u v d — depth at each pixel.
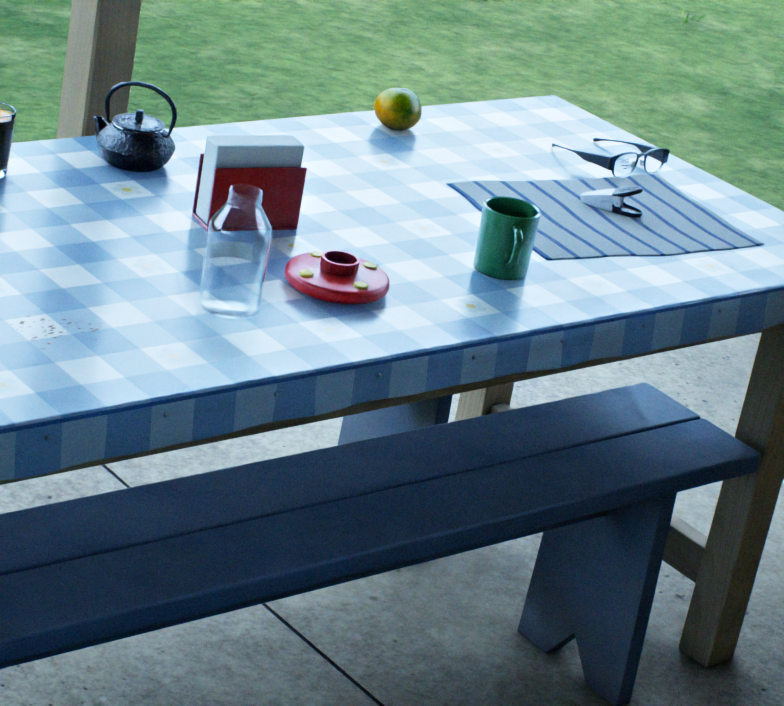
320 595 3.560
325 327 2.709
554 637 3.490
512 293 2.923
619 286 3.017
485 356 2.772
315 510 2.911
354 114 3.526
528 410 3.323
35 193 2.961
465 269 2.975
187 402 2.473
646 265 3.113
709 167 6.175
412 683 3.362
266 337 2.650
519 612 3.620
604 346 2.922
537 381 4.508
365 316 2.763
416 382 2.705
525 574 3.744
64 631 2.544
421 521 2.934
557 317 2.872
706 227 3.310
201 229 2.943
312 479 2.992
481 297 2.890
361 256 2.952
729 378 4.700
